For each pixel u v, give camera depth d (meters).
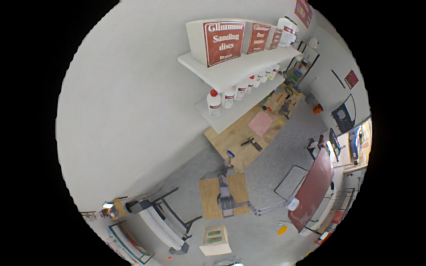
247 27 0.160
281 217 1.163
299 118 2.021
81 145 0.113
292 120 2.009
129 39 0.102
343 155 1.257
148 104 0.344
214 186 0.972
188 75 0.375
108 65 0.107
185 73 0.356
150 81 0.274
